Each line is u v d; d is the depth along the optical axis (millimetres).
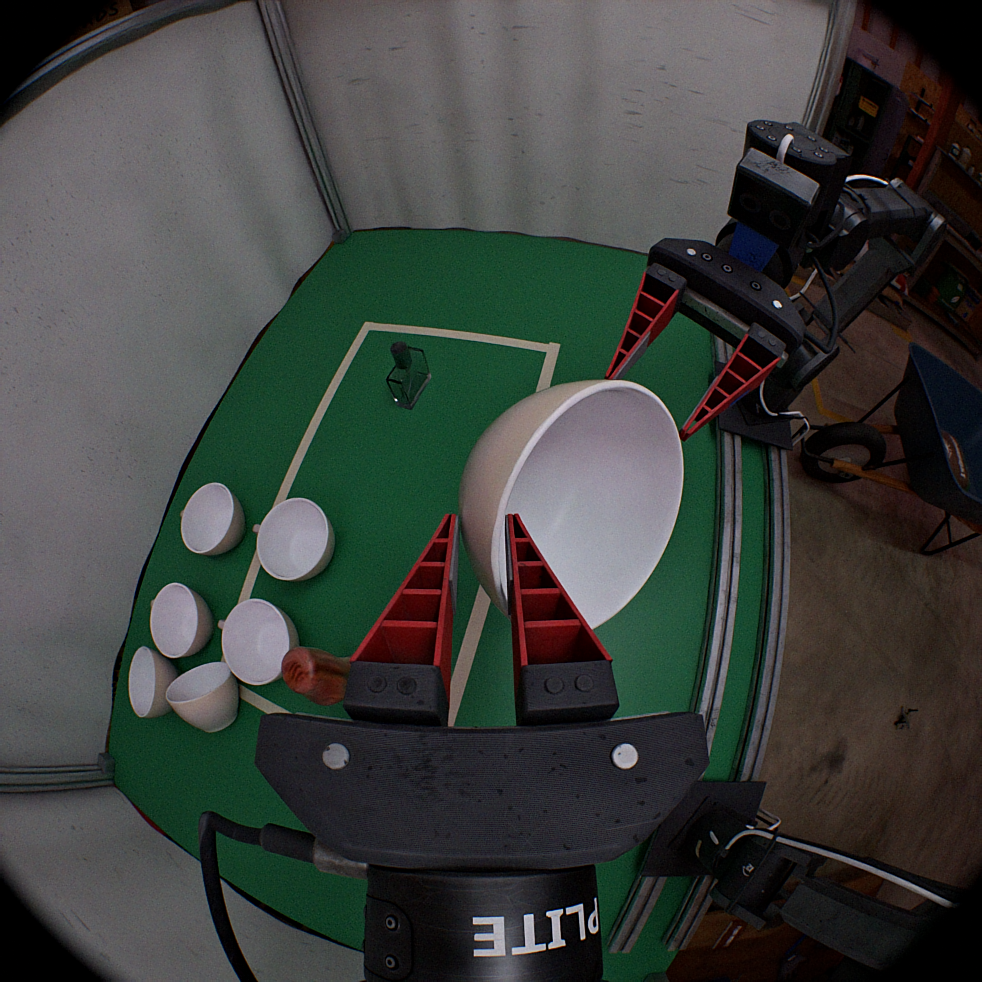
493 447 135
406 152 623
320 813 54
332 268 779
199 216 449
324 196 716
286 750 63
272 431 606
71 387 330
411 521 528
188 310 510
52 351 281
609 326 646
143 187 311
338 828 52
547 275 709
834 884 117
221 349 619
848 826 707
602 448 198
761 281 168
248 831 60
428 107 519
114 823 275
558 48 364
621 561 195
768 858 187
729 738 385
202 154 376
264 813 372
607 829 53
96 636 412
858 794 758
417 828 53
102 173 229
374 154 636
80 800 254
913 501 1189
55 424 313
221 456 597
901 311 1577
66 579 355
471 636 466
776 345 166
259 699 440
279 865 337
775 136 121
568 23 312
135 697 385
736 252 173
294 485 563
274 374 658
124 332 400
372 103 513
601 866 334
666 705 414
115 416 427
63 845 144
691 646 439
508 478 121
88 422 374
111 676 442
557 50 368
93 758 352
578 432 197
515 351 632
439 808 57
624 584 186
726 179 502
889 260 258
